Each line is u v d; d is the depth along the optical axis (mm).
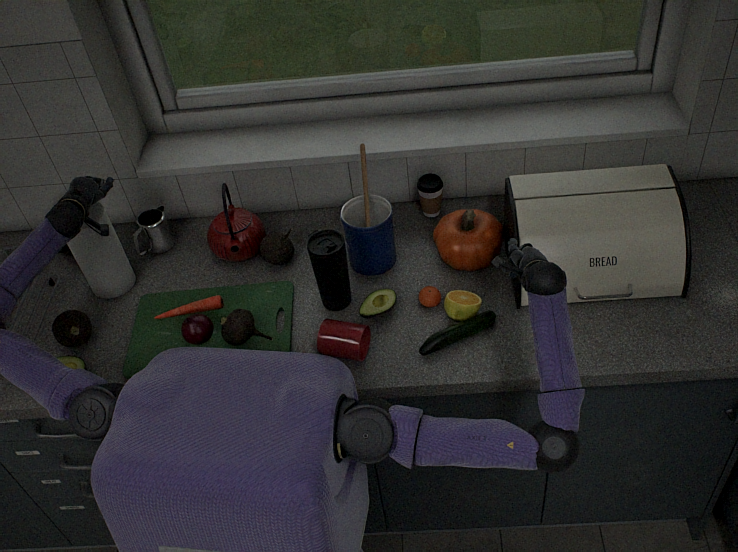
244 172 1982
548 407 1289
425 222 1991
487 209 2003
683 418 1798
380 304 1782
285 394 1337
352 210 1849
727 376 1612
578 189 1743
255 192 2031
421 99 2011
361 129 2008
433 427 1309
